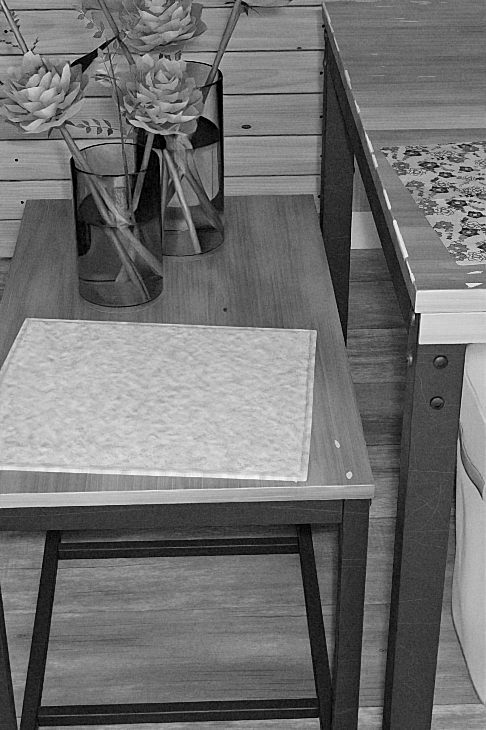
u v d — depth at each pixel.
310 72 2.625
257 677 1.760
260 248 1.708
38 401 1.390
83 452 1.310
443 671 1.768
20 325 1.538
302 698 1.660
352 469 1.291
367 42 1.584
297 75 2.627
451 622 1.850
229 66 2.613
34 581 1.928
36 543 2.003
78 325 1.528
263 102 2.652
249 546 1.920
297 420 1.357
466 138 1.318
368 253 2.841
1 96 2.626
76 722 1.642
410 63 1.517
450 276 1.063
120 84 1.410
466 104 1.401
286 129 2.682
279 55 2.605
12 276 1.644
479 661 1.703
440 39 1.593
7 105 1.392
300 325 1.535
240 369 1.444
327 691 1.668
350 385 1.423
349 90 1.455
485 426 1.546
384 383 2.390
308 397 1.394
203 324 1.538
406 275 1.088
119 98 1.421
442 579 1.193
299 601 1.889
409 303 1.102
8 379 1.428
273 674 1.765
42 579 1.854
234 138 2.687
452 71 1.492
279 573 1.941
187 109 1.417
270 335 1.507
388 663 1.277
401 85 1.453
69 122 1.426
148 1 1.457
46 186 2.724
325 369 1.451
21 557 1.975
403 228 1.140
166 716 1.643
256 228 1.760
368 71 1.493
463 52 1.550
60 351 1.478
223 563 1.961
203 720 1.648
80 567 1.955
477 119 1.363
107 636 1.828
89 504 1.268
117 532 2.025
